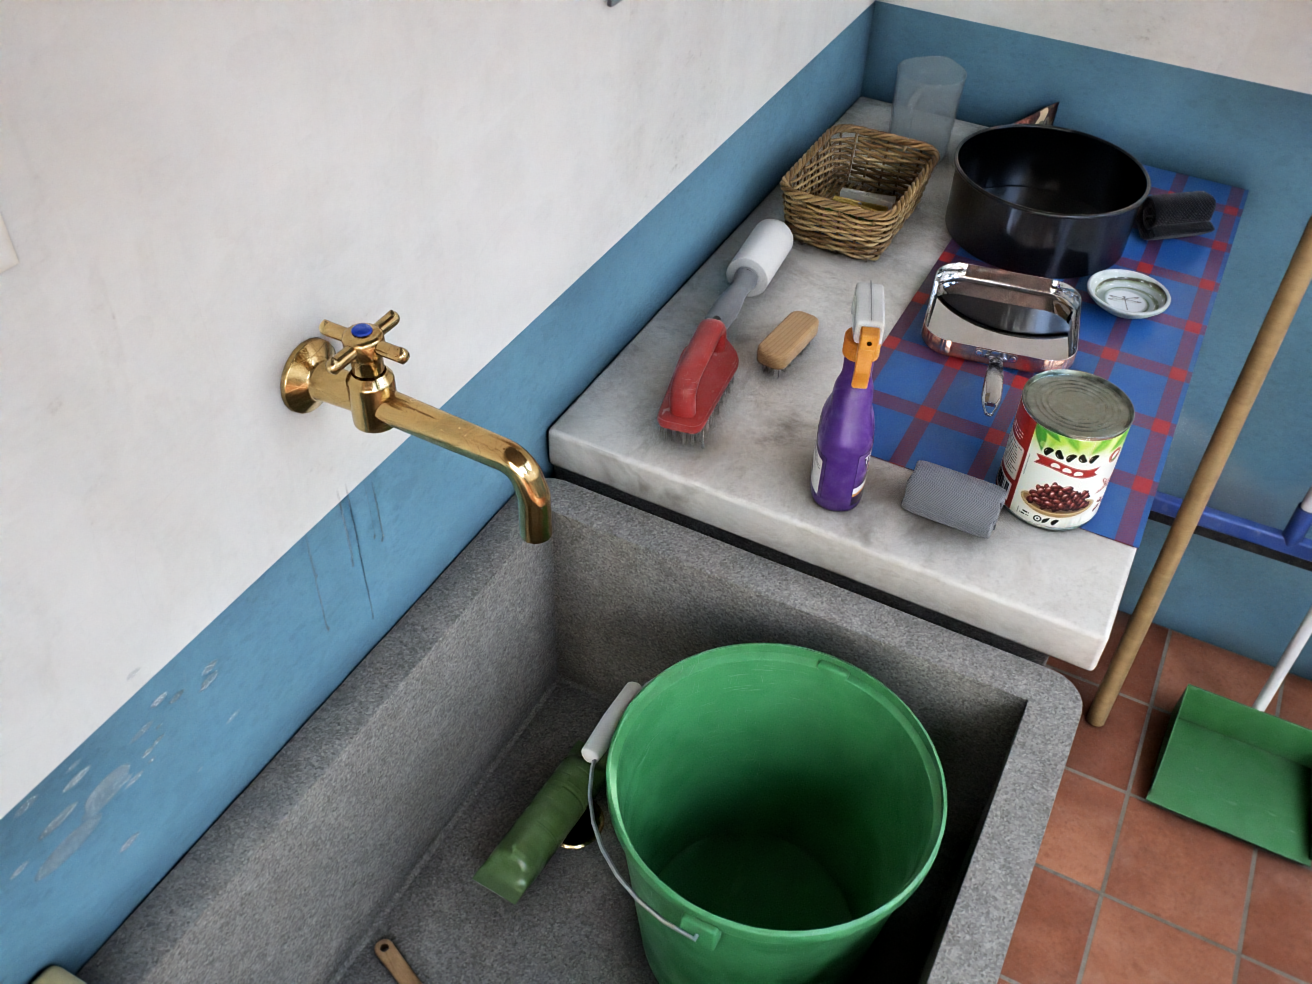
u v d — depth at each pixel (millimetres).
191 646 818
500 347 1070
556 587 1259
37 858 752
